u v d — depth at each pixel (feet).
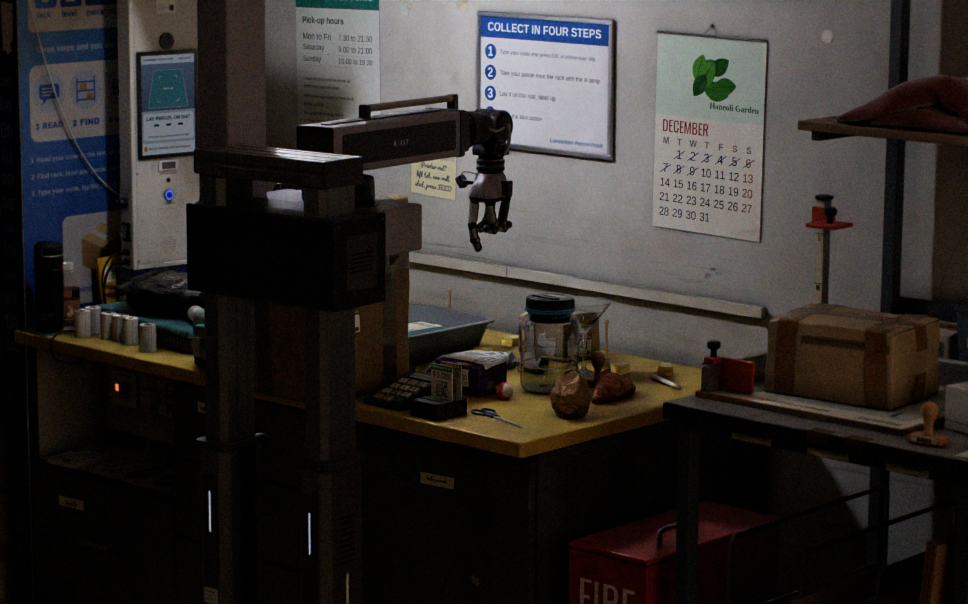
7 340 19.799
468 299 19.835
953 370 15.550
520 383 17.655
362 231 15.071
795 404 15.076
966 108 15.216
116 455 19.858
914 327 15.015
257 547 16.014
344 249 14.955
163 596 18.803
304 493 15.295
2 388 19.967
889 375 14.878
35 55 19.370
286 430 17.594
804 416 14.900
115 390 19.831
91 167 19.866
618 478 16.679
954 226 16.654
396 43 20.012
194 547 18.471
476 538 16.439
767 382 15.391
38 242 19.283
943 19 16.502
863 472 17.427
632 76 18.387
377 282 15.243
